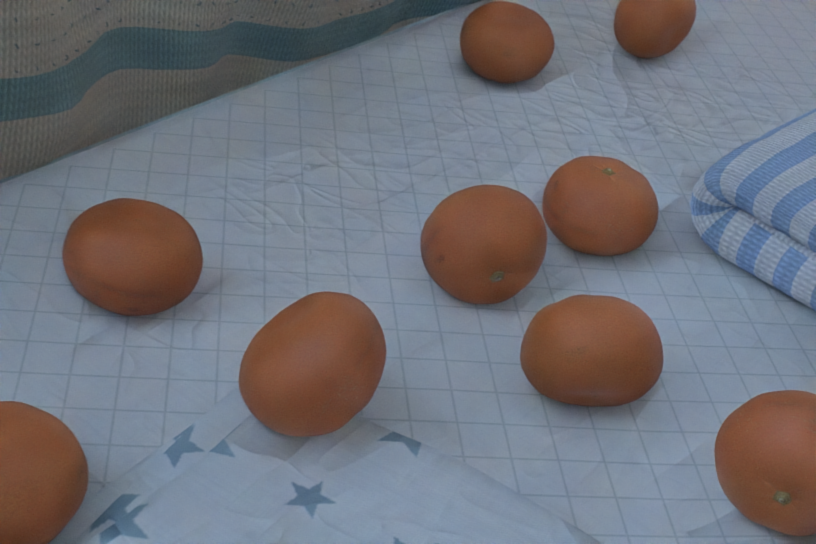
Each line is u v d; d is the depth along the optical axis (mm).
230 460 400
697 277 552
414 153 607
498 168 607
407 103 648
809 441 393
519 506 401
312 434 397
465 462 430
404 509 393
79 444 372
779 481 397
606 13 795
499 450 438
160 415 427
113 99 604
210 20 611
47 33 518
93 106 588
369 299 501
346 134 611
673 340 510
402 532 385
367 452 413
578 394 445
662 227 585
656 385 484
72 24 544
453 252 479
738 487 407
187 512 379
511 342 492
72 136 571
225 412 422
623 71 725
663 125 674
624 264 553
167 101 623
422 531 386
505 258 481
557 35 751
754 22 823
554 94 683
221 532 374
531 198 588
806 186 530
